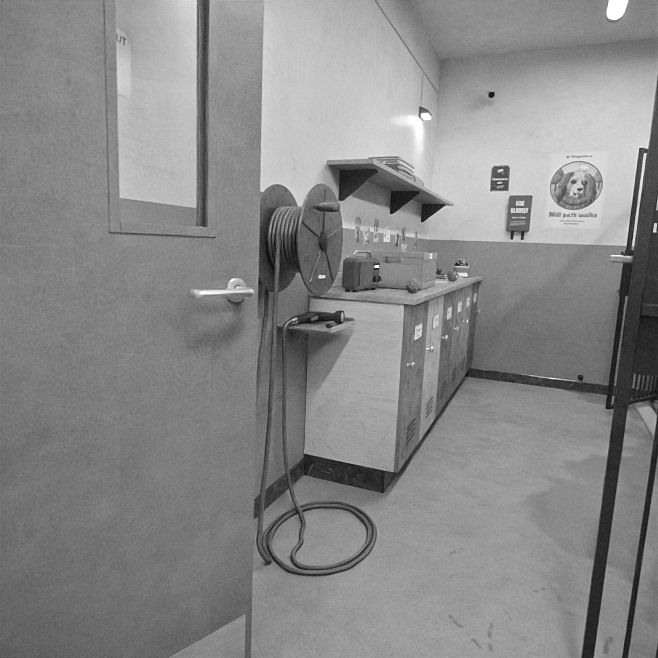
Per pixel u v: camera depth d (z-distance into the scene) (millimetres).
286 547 1896
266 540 1935
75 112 843
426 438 3052
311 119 2215
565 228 4152
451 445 2958
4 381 824
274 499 2231
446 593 1677
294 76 2040
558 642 1484
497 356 4486
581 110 4004
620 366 1148
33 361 850
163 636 1106
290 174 2089
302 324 2117
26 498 872
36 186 818
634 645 1485
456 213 4470
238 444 1179
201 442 1107
